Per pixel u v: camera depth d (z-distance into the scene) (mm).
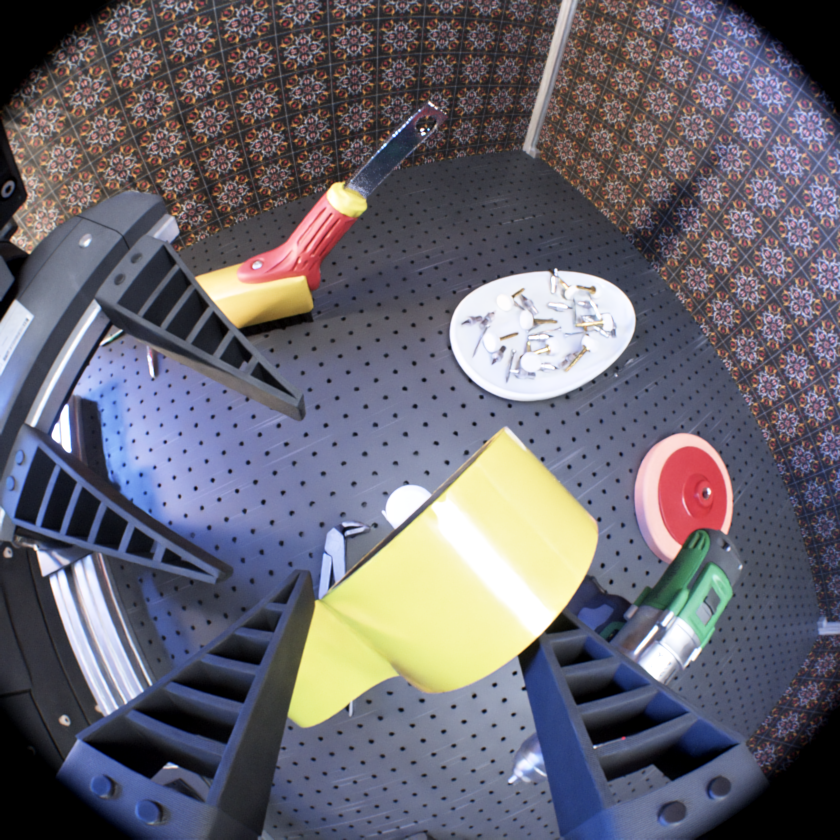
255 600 355
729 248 407
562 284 505
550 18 367
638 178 500
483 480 73
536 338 474
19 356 69
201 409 431
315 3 259
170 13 171
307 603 86
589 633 65
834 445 315
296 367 459
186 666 50
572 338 489
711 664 331
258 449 418
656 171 457
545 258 556
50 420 82
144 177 371
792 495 421
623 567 389
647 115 398
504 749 301
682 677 328
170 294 98
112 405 422
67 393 93
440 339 485
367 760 290
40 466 71
